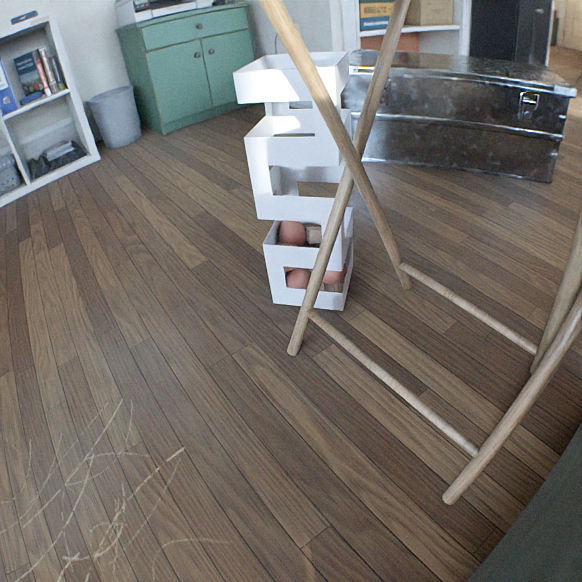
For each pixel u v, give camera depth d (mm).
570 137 1484
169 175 1439
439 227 999
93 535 481
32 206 1437
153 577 435
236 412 645
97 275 990
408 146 1261
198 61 1731
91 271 1008
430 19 1846
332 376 684
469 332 722
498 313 749
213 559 457
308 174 777
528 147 1102
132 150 1755
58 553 453
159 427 631
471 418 584
